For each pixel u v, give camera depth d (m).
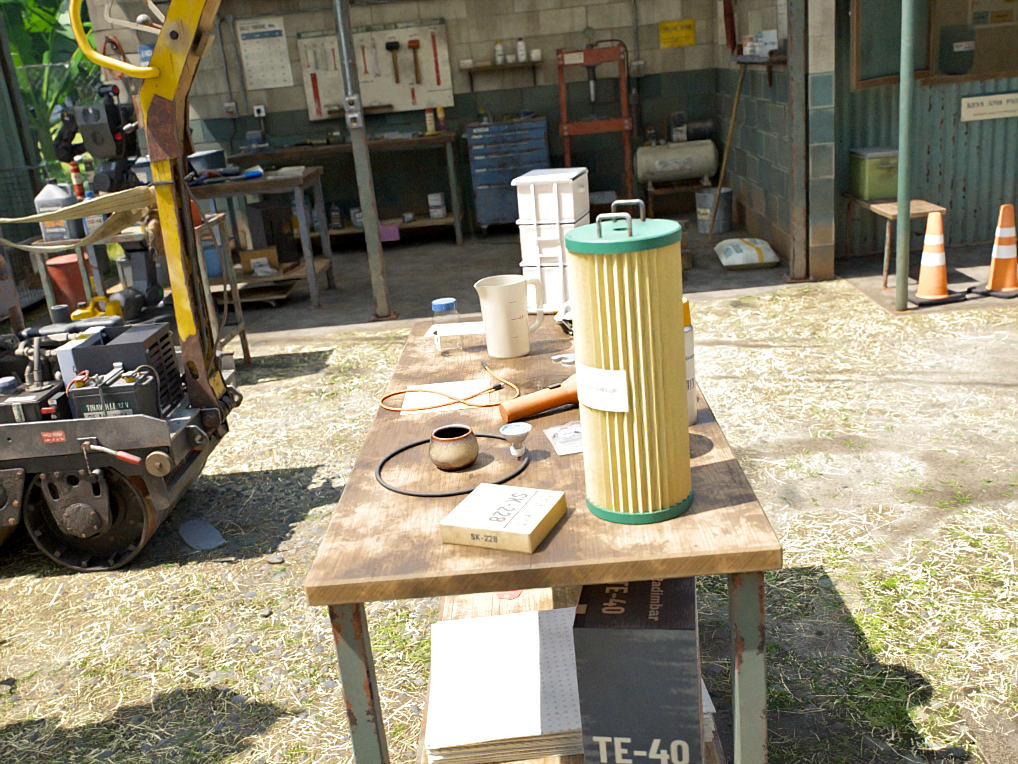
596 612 1.421
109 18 2.993
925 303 5.203
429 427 1.745
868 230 6.421
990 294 5.256
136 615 2.935
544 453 1.580
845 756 2.079
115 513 3.199
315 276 6.539
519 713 1.788
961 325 4.853
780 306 5.513
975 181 6.313
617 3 8.322
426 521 1.386
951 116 6.198
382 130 8.658
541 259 5.695
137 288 6.027
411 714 2.358
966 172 6.300
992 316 4.944
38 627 2.924
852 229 6.423
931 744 2.088
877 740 2.116
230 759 2.265
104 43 8.419
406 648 2.628
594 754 1.452
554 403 1.743
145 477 3.107
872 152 5.847
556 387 1.751
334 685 2.498
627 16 8.353
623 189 8.800
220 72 8.538
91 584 3.145
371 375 5.023
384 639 2.679
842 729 2.160
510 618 2.092
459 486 1.490
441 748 1.752
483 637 2.035
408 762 2.196
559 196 5.539
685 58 8.453
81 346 3.218
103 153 5.773
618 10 8.339
